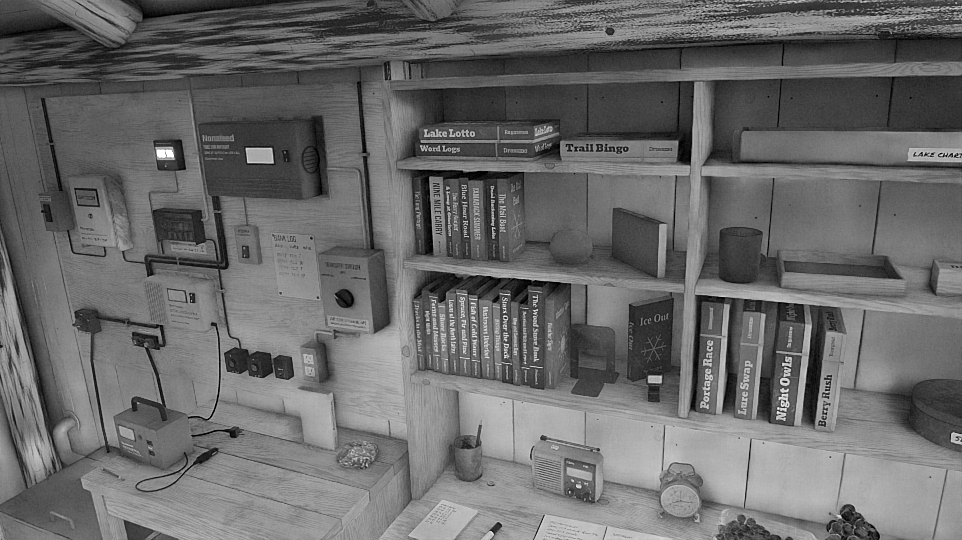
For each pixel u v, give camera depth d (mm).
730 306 1286
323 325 1904
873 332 1337
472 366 1500
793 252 1305
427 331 1532
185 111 1901
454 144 1369
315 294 1883
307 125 1690
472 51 1412
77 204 2112
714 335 1258
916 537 1408
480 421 1703
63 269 2368
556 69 1458
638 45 1282
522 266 1382
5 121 2284
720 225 1405
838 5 1101
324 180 1761
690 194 1178
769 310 1410
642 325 1429
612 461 1663
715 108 1347
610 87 1421
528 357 1440
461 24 1378
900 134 1053
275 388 2053
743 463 1524
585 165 1241
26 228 2395
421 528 1517
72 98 2082
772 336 1421
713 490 1572
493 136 1328
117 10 1707
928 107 1196
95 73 1880
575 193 1516
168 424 1792
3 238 2434
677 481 1487
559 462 1595
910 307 1081
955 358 1287
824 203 1311
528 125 1305
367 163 1697
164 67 1764
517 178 1425
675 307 1492
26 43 1953
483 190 1394
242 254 1919
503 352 1457
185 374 2212
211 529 1591
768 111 1308
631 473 1650
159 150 1943
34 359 2597
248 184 1764
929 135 1035
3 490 2610
